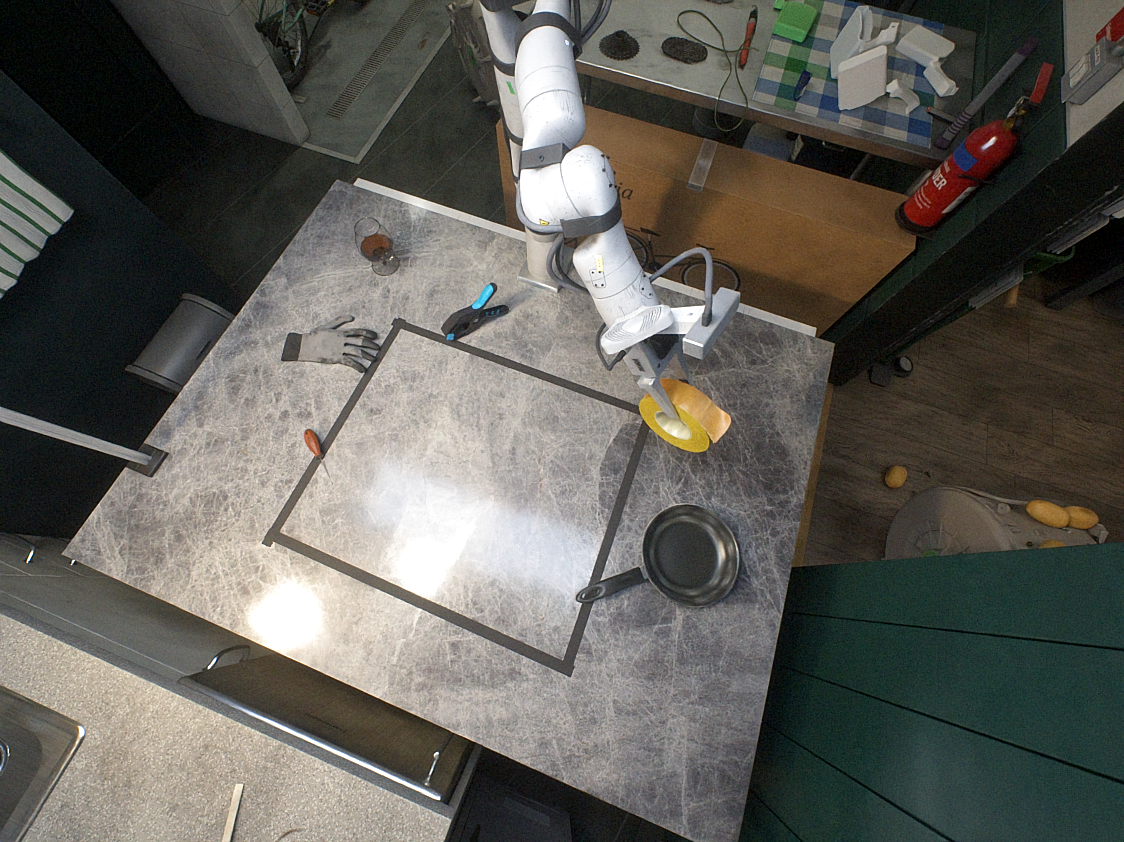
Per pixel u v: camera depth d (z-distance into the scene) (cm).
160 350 148.1
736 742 87.0
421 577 95.7
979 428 198.5
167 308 163.3
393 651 90.8
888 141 136.6
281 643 90.8
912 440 195.9
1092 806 47.8
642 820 145.4
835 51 143.3
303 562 96.1
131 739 77.0
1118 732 48.7
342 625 92.2
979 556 75.4
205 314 154.6
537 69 48.4
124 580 94.1
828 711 91.0
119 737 77.1
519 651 91.4
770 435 108.4
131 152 217.3
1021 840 52.0
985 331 215.5
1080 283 206.5
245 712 84.2
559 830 132.4
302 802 74.6
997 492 188.9
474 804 128.4
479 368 112.5
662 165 147.2
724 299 52.8
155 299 158.2
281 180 236.5
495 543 98.4
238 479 101.8
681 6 156.3
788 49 149.7
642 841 138.5
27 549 132.3
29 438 136.9
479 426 107.4
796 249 153.1
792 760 93.9
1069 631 57.7
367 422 107.0
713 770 85.4
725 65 146.5
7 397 128.7
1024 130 115.4
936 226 138.4
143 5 198.5
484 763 152.8
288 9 245.9
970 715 64.2
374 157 243.5
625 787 84.1
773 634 93.6
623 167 148.4
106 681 79.8
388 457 104.3
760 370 114.2
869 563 101.2
